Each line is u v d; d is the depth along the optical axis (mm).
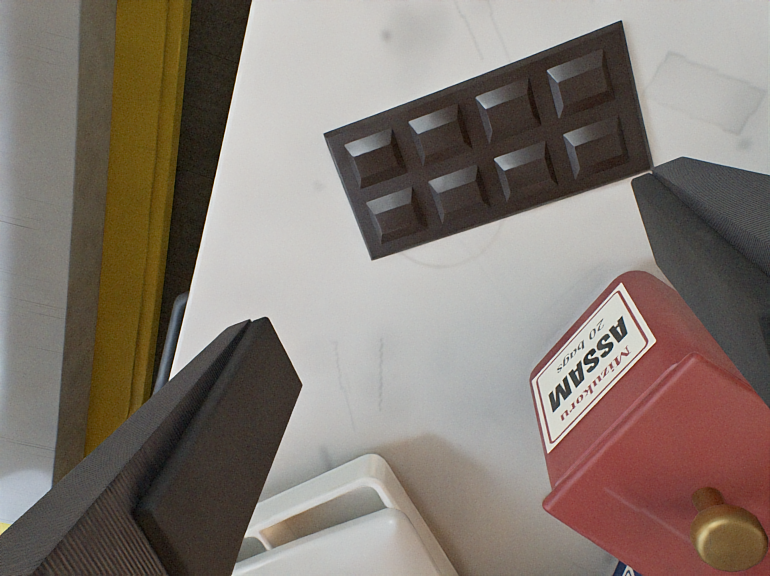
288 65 337
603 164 334
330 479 398
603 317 338
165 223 1109
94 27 933
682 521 283
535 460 400
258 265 373
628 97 326
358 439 405
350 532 383
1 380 1086
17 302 1038
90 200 1027
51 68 919
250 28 333
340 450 409
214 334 389
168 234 1135
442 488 412
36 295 1032
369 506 411
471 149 339
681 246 57
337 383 394
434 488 412
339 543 384
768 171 336
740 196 53
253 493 64
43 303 1036
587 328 345
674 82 326
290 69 337
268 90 341
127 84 1018
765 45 318
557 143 335
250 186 359
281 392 76
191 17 1123
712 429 268
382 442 405
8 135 954
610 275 359
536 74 325
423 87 335
